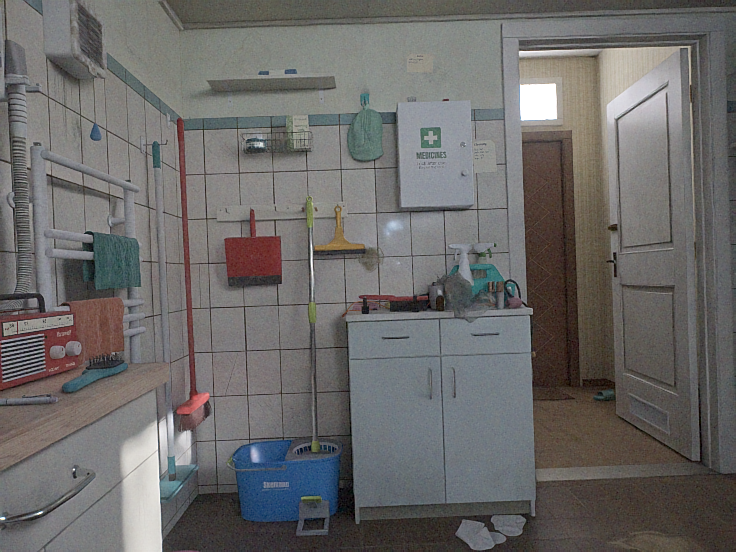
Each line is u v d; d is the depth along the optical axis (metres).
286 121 2.352
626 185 3.233
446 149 2.314
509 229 2.442
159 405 2.034
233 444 2.453
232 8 2.294
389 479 2.085
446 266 2.456
